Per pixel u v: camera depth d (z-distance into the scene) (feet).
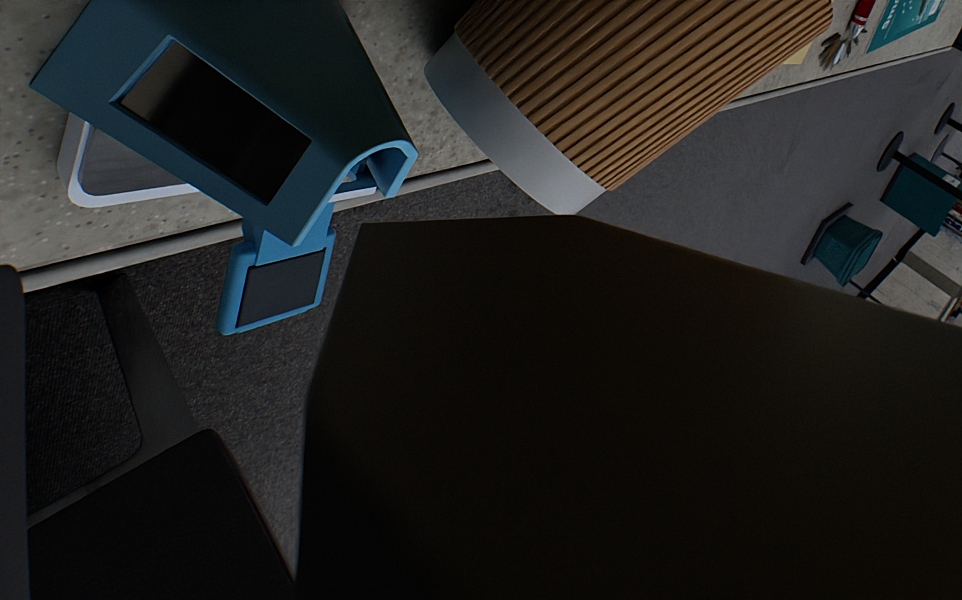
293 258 0.494
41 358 2.942
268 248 0.475
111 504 2.266
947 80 17.597
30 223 0.538
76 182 0.514
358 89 0.480
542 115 0.635
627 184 6.450
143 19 0.482
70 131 0.516
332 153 0.420
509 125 0.637
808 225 13.142
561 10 0.645
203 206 0.646
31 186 0.527
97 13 0.494
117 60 0.479
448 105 0.649
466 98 0.646
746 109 7.860
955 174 31.817
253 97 0.448
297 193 0.419
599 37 0.638
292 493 4.737
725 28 0.660
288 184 0.422
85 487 2.343
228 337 3.667
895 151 15.785
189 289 3.344
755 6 0.663
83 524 2.203
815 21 0.723
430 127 0.830
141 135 0.459
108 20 0.490
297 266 0.498
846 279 13.625
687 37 0.650
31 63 0.490
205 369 3.649
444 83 0.663
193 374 3.604
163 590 2.104
